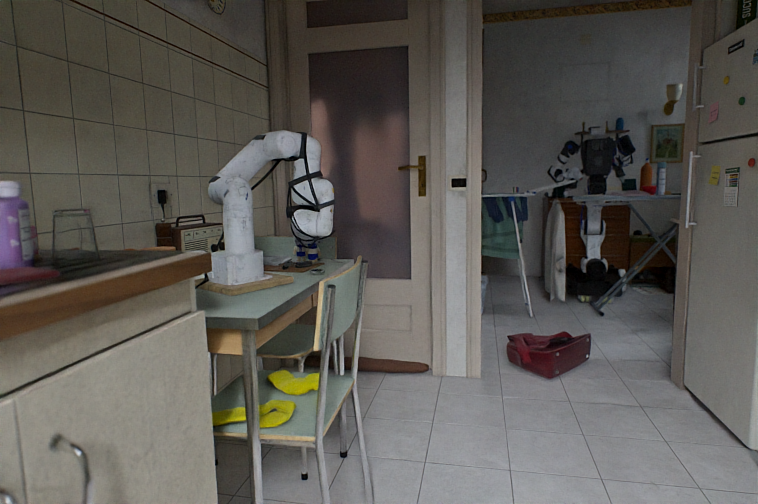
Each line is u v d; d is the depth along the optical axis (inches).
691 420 81.42
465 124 95.35
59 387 24.30
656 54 188.25
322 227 57.31
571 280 165.09
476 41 92.55
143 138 64.17
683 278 91.97
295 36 102.82
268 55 100.69
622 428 79.29
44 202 49.61
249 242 52.50
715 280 79.52
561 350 99.31
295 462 71.52
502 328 134.65
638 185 195.44
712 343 80.43
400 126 101.49
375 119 102.35
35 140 48.57
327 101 103.93
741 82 71.94
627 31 189.25
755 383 68.21
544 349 99.31
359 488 65.08
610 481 65.45
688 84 90.22
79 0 53.81
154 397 31.44
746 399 70.15
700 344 84.77
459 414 85.26
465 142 95.79
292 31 102.82
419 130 100.11
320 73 103.47
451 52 94.17
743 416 70.92
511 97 200.89
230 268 50.30
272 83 101.69
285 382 55.32
